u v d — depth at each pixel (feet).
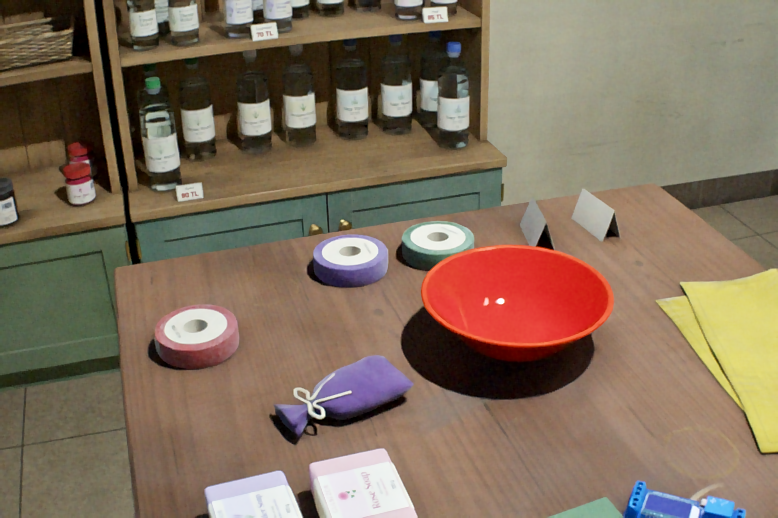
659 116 9.085
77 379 7.209
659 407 2.198
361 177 6.931
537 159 8.877
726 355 2.346
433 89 7.617
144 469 2.030
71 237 6.450
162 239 6.693
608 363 2.373
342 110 7.502
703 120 9.288
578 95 8.667
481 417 2.190
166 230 6.669
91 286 6.716
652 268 2.817
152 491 1.965
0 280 6.447
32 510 5.836
